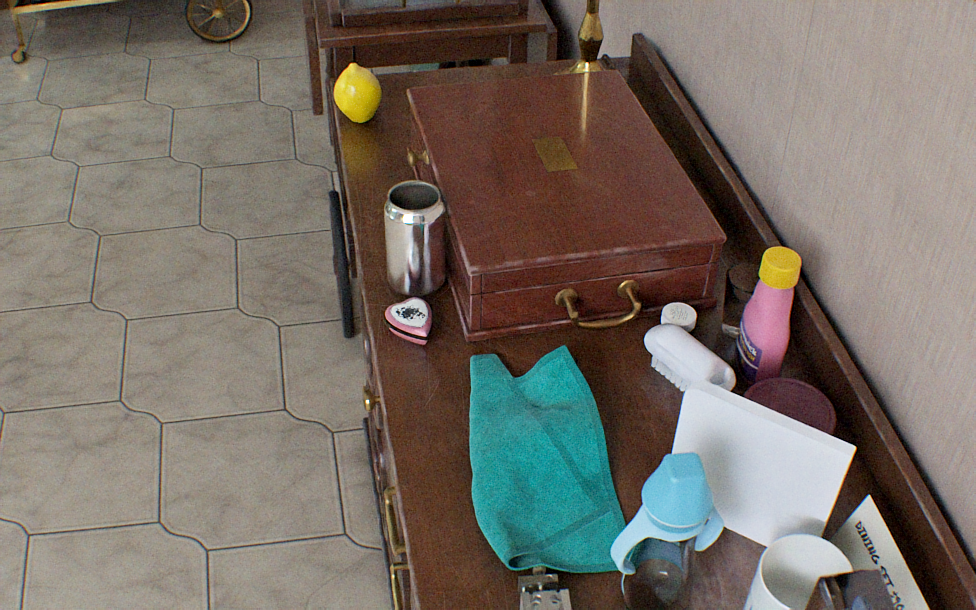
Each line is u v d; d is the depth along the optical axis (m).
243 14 3.587
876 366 1.075
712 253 1.168
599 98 1.366
